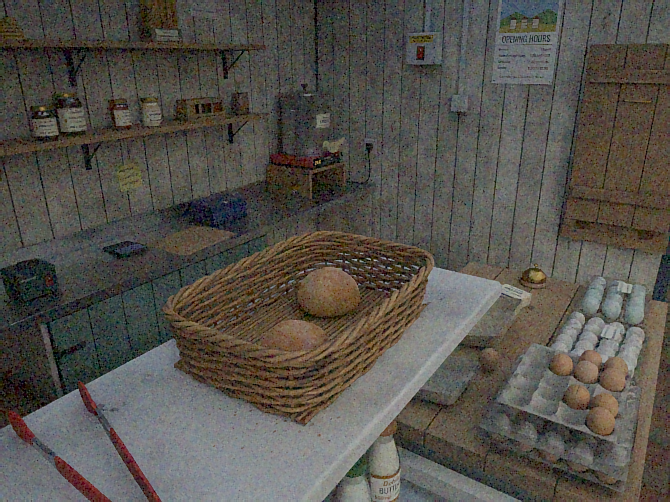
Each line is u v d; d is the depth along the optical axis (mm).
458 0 2400
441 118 2624
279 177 2732
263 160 2750
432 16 2493
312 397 504
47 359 1545
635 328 1286
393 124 2792
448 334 663
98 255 1908
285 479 435
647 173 2102
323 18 2841
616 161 2155
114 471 444
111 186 2036
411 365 596
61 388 1596
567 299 1573
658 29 1996
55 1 1725
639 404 1091
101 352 1672
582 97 2224
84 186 1943
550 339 1360
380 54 2710
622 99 2073
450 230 2793
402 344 640
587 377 994
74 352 1590
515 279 1720
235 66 2455
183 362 580
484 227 2667
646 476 1996
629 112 2073
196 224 2261
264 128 2707
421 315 713
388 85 2739
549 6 2189
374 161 2930
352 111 2915
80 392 534
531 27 2254
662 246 2191
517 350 1300
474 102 2503
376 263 763
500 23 2323
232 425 500
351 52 2805
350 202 3087
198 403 533
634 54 2002
